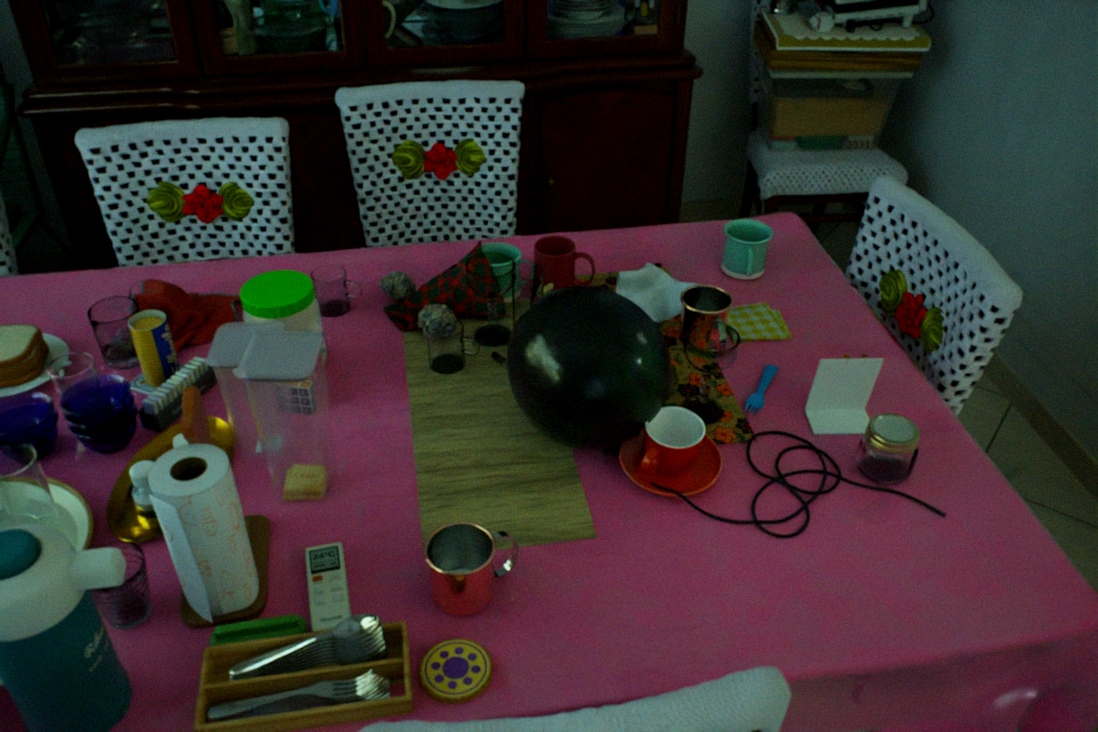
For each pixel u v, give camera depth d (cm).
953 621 128.1
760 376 172.0
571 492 148.2
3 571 99.1
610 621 129.0
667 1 279.7
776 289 194.9
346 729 114.4
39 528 105.7
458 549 133.3
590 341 140.8
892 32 291.0
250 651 121.4
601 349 140.5
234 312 183.8
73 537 139.0
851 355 176.6
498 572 134.8
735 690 97.6
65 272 195.6
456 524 130.4
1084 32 245.5
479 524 142.8
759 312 187.3
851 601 131.7
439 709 116.8
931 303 179.3
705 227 212.3
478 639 126.6
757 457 155.0
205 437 126.8
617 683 119.8
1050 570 134.8
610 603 131.5
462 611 128.3
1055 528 248.5
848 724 133.1
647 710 95.4
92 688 110.7
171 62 266.9
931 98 316.8
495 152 236.0
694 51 337.2
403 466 152.9
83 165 274.3
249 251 225.3
